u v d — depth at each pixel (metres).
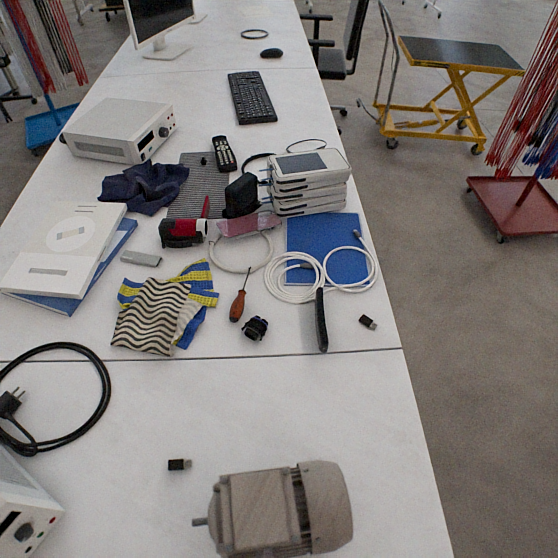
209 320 0.753
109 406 0.635
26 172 2.337
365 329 0.743
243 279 0.821
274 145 1.161
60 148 1.168
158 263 0.845
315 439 0.607
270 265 0.839
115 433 0.605
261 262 0.837
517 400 1.389
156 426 0.616
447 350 1.535
